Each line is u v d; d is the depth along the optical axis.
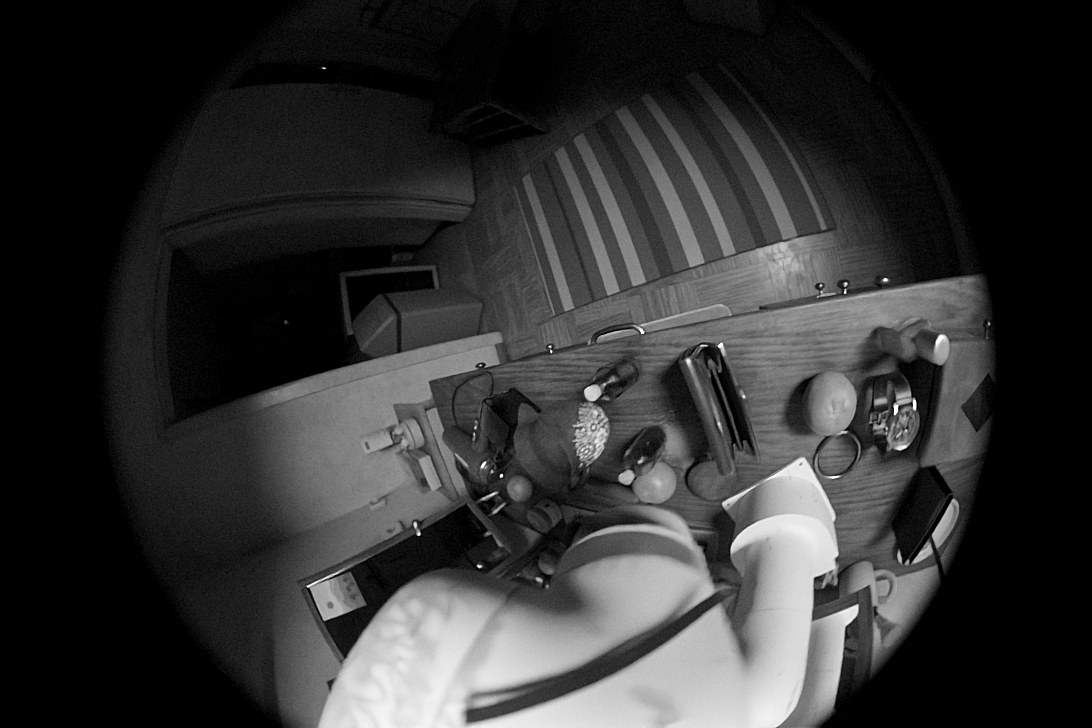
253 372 2.169
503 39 0.523
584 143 0.927
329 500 0.793
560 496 0.492
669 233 0.846
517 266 1.418
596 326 1.187
